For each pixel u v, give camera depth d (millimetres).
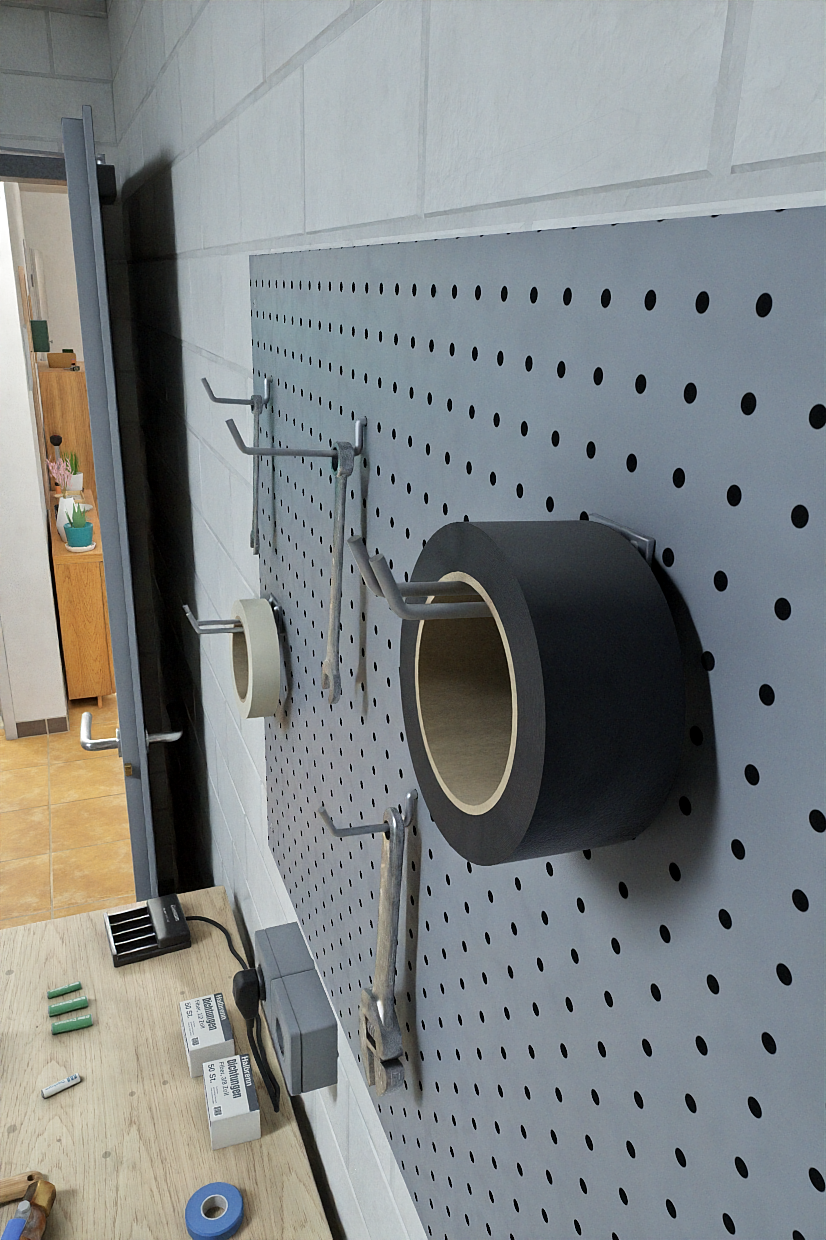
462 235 448
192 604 1621
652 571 295
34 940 1329
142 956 1293
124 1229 929
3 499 3439
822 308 219
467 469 420
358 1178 871
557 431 341
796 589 237
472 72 420
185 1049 1146
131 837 1597
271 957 968
